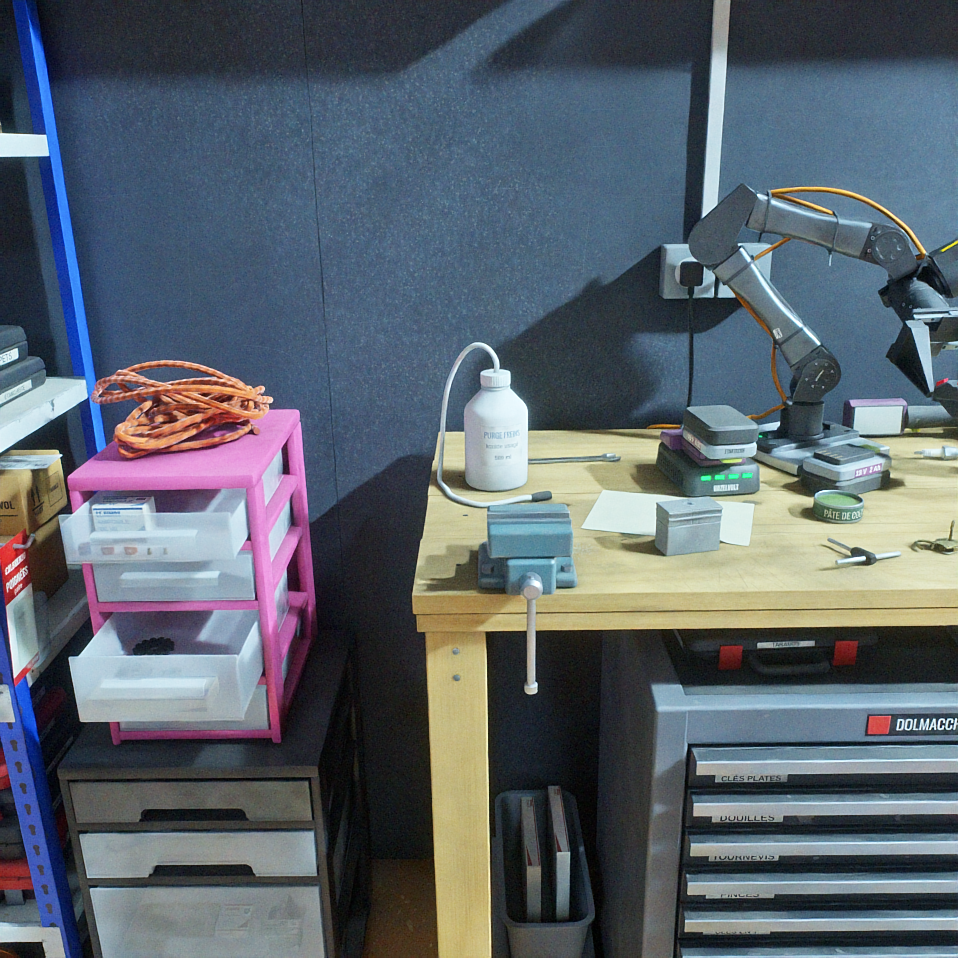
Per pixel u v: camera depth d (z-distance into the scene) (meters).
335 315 1.602
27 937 1.476
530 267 1.572
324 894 1.392
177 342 1.619
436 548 1.156
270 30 1.454
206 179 1.529
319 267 1.575
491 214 1.544
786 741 1.084
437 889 1.186
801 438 1.461
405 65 1.470
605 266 1.571
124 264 1.576
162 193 1.537
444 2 1.439
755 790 1.108
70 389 1.520
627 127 1.498
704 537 1.123
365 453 1.684
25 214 1.550
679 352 1.619
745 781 1.103
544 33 1.453
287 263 1.573
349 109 1.492
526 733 1.880
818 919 1.142
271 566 1.315
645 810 1.145
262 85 1.481
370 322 1.605
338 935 1.464
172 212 1.547
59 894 1.449
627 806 1.295
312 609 1.618
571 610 1.040
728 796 1.098
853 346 1.613
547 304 1.593
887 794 1.096
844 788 1.107
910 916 1.144
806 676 1.139
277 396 1.650
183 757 1.337
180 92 1.485
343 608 1.789
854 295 1.584
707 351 1.618
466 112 1.492
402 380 1.639
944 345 1.349
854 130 1.497
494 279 1.579
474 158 1.515
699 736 1.082
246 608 1.291
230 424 1.431
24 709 1.348
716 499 1.300
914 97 1.480
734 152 1.509
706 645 1.150
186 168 1.524
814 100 1.482
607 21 1.447
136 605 1.291
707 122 1.482
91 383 1.594
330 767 1.463
